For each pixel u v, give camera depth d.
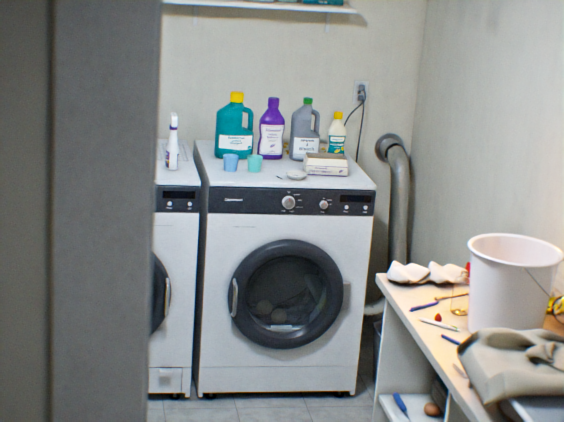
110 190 1.176
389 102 5.099
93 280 1.206
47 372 1.251
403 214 4.990
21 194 1.178
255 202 4.240
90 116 1.146
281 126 4.539
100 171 1.167
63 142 1.150
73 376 1.239
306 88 5.006
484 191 4.213
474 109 4.337
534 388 2.477
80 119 1.145
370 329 5.367
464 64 4.460
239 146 4.516
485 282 3.017
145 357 1.249
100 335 1.229
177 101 4.920
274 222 4.285
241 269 4.282
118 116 1.151
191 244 4.254
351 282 4.429
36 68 1.137
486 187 4.193
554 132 3.585
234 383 4.487
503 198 4.019
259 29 4.878
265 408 4.477
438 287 3.464
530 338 2.756
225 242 4.276
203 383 4.462
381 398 3.643
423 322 3.171
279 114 4.528
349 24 4.944
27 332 1.231
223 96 4.950
